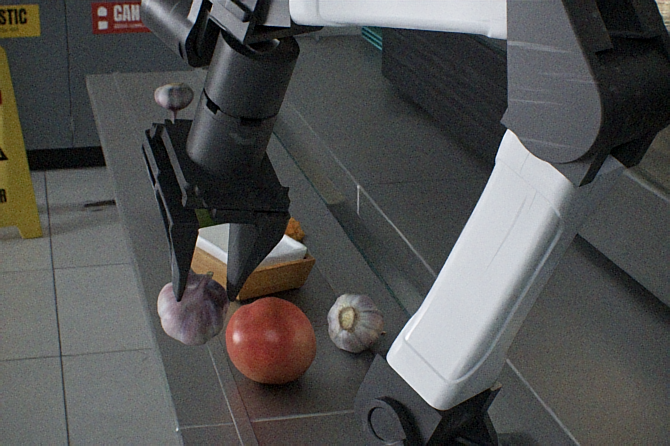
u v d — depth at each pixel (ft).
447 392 2.948
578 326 4.140
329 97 7.066
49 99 16.357
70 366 11.240
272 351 4.069
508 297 2.817
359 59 8.004
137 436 10.053
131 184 6.221
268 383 4.191
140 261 5.239
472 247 2.839
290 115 6.919
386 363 3.033
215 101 3.236
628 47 2.616
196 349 4.439
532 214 2.710
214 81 3.222
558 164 2.615
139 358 11.395
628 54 2.593
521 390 3.797
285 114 7.054
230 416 3.976
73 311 12.391
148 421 10.286
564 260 4.701
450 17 2.742
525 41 2.554
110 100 7.819
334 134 6.341
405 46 6.862
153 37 16.402
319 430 3.891
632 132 2.606
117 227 14.684
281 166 6.506
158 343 4.486
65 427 10.193
